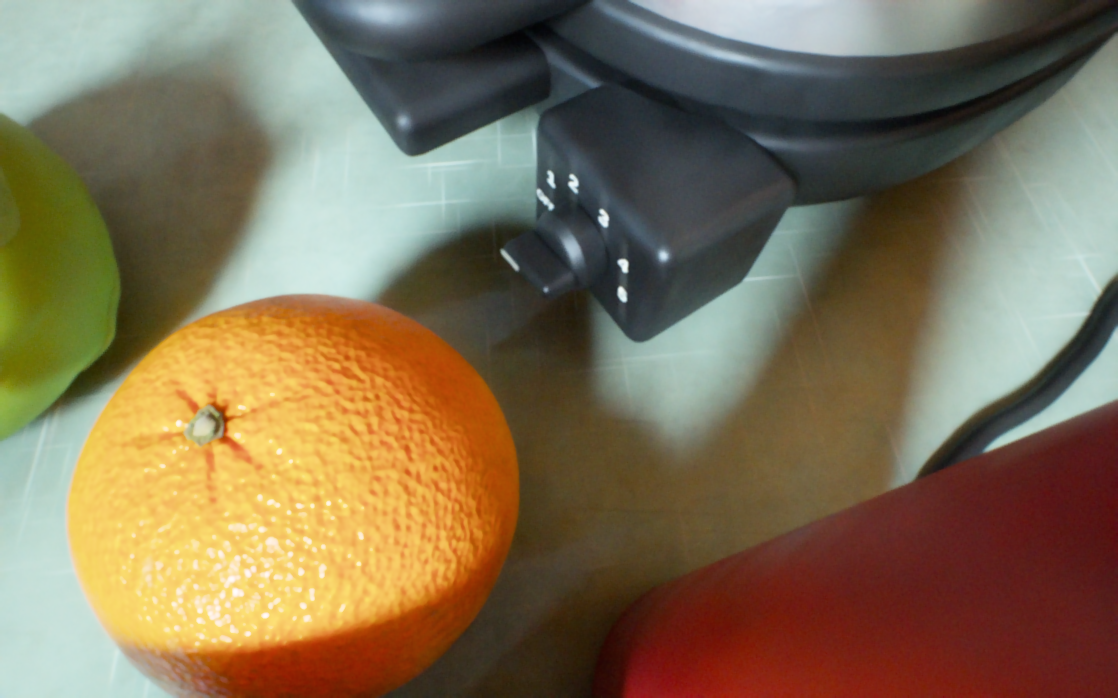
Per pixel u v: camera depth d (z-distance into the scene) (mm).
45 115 199
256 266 177
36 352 127
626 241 126
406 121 134
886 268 187
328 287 175
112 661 132
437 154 199
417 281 178
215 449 81
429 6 104
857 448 161
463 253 183
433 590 89
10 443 152
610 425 161
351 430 83
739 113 135
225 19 223
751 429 162
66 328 133
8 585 138
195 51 215
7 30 216
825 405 166
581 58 141
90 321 140
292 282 176
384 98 136
